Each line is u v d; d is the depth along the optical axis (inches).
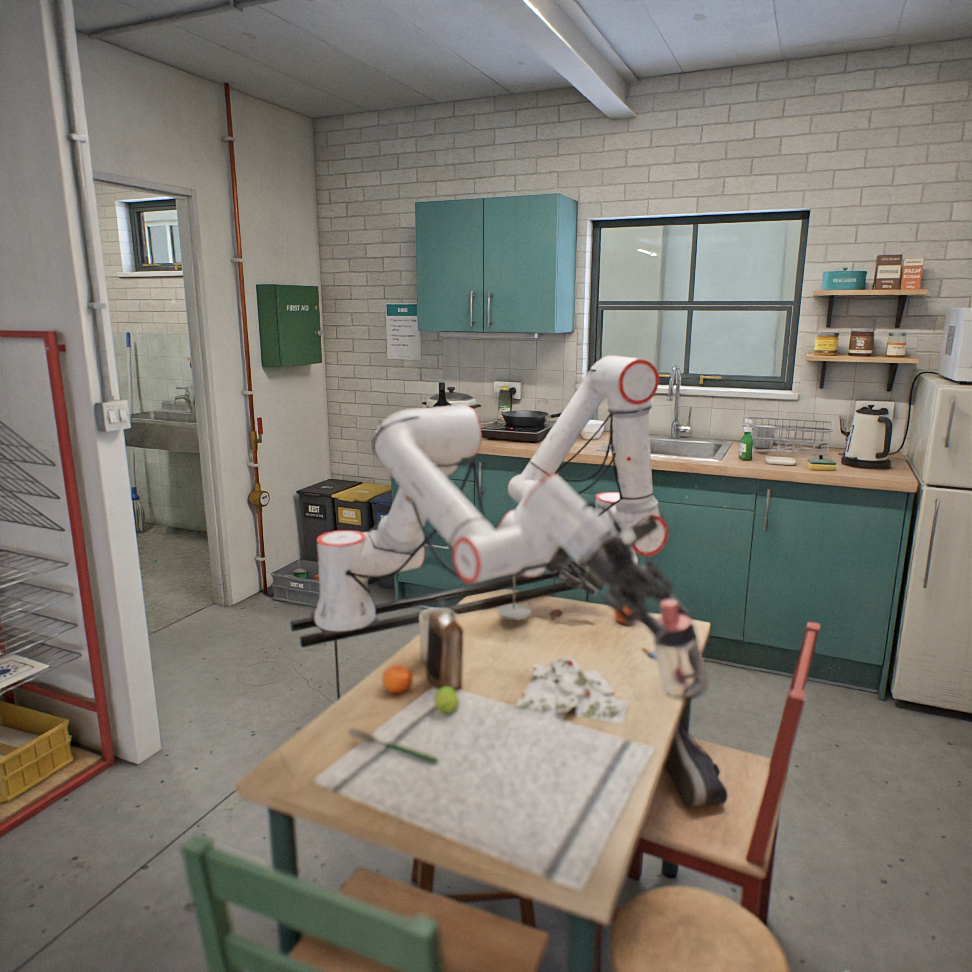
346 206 159.42
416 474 53.57
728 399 135.33
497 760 50.63
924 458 105.72
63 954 69.11
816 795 91.97
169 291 185.34
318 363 168.54
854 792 92.56
